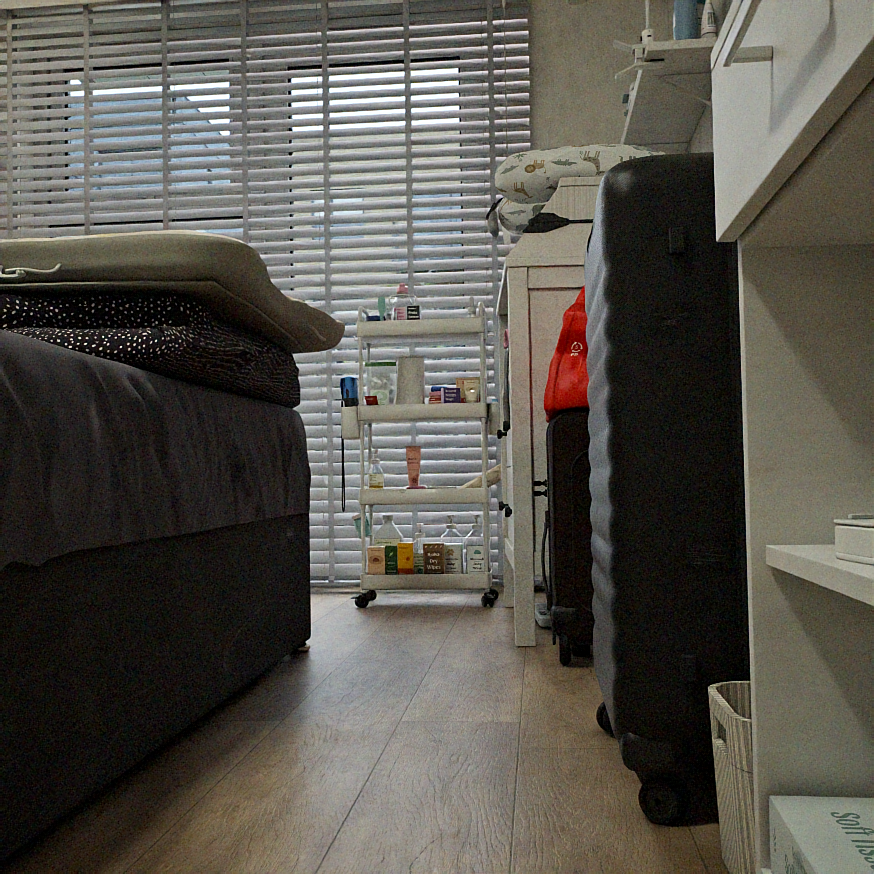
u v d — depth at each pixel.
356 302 3.479
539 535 2.307
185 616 1.491
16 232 3.618
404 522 3.416
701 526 1.099
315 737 1.518
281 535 2.057
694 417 1.104
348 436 3.082
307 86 3.511
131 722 1.287
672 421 1.106
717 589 1.095
